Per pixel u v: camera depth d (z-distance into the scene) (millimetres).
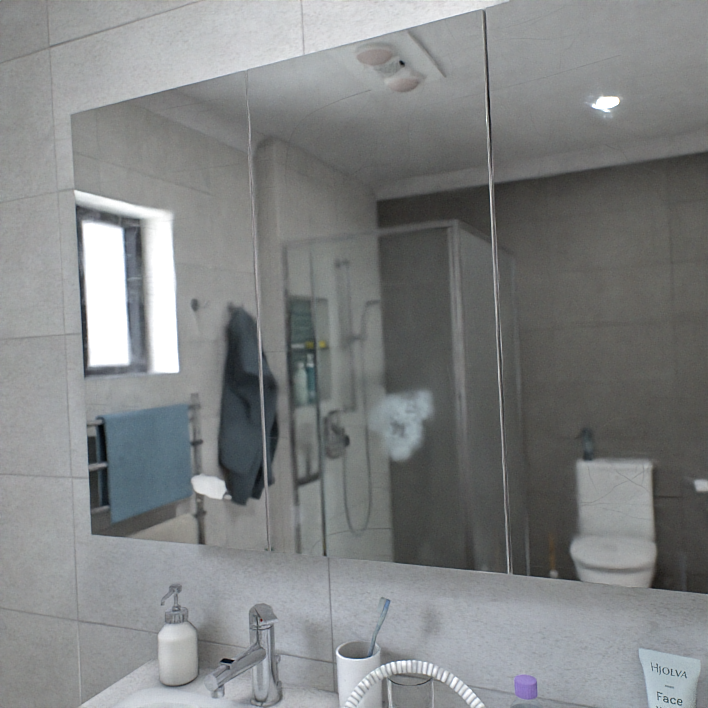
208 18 1258
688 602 945
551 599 1022
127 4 1337
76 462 1424
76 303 1414
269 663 1145
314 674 1198
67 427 1434
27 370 1479
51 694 1469
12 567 1512
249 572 1249
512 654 1049
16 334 1490
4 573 1523
